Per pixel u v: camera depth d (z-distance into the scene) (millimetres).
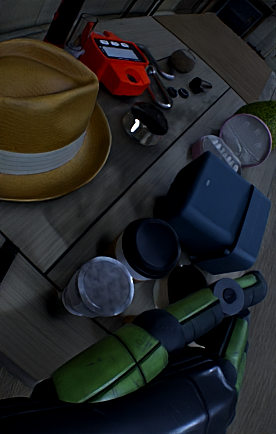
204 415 77
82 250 366
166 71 689
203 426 76
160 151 529
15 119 284
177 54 678
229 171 404
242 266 377
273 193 2402
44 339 293
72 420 65
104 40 505
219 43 1066
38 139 320
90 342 318
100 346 91
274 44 3733
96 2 1536
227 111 767
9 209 337
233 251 366
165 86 649
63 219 371
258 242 383
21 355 272
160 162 515
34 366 273
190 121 633
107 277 223
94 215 398
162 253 293
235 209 389
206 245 401
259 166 723
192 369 88
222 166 401
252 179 670
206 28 1090
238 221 385
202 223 366
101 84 530
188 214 362
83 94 331
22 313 293
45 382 82
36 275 321
